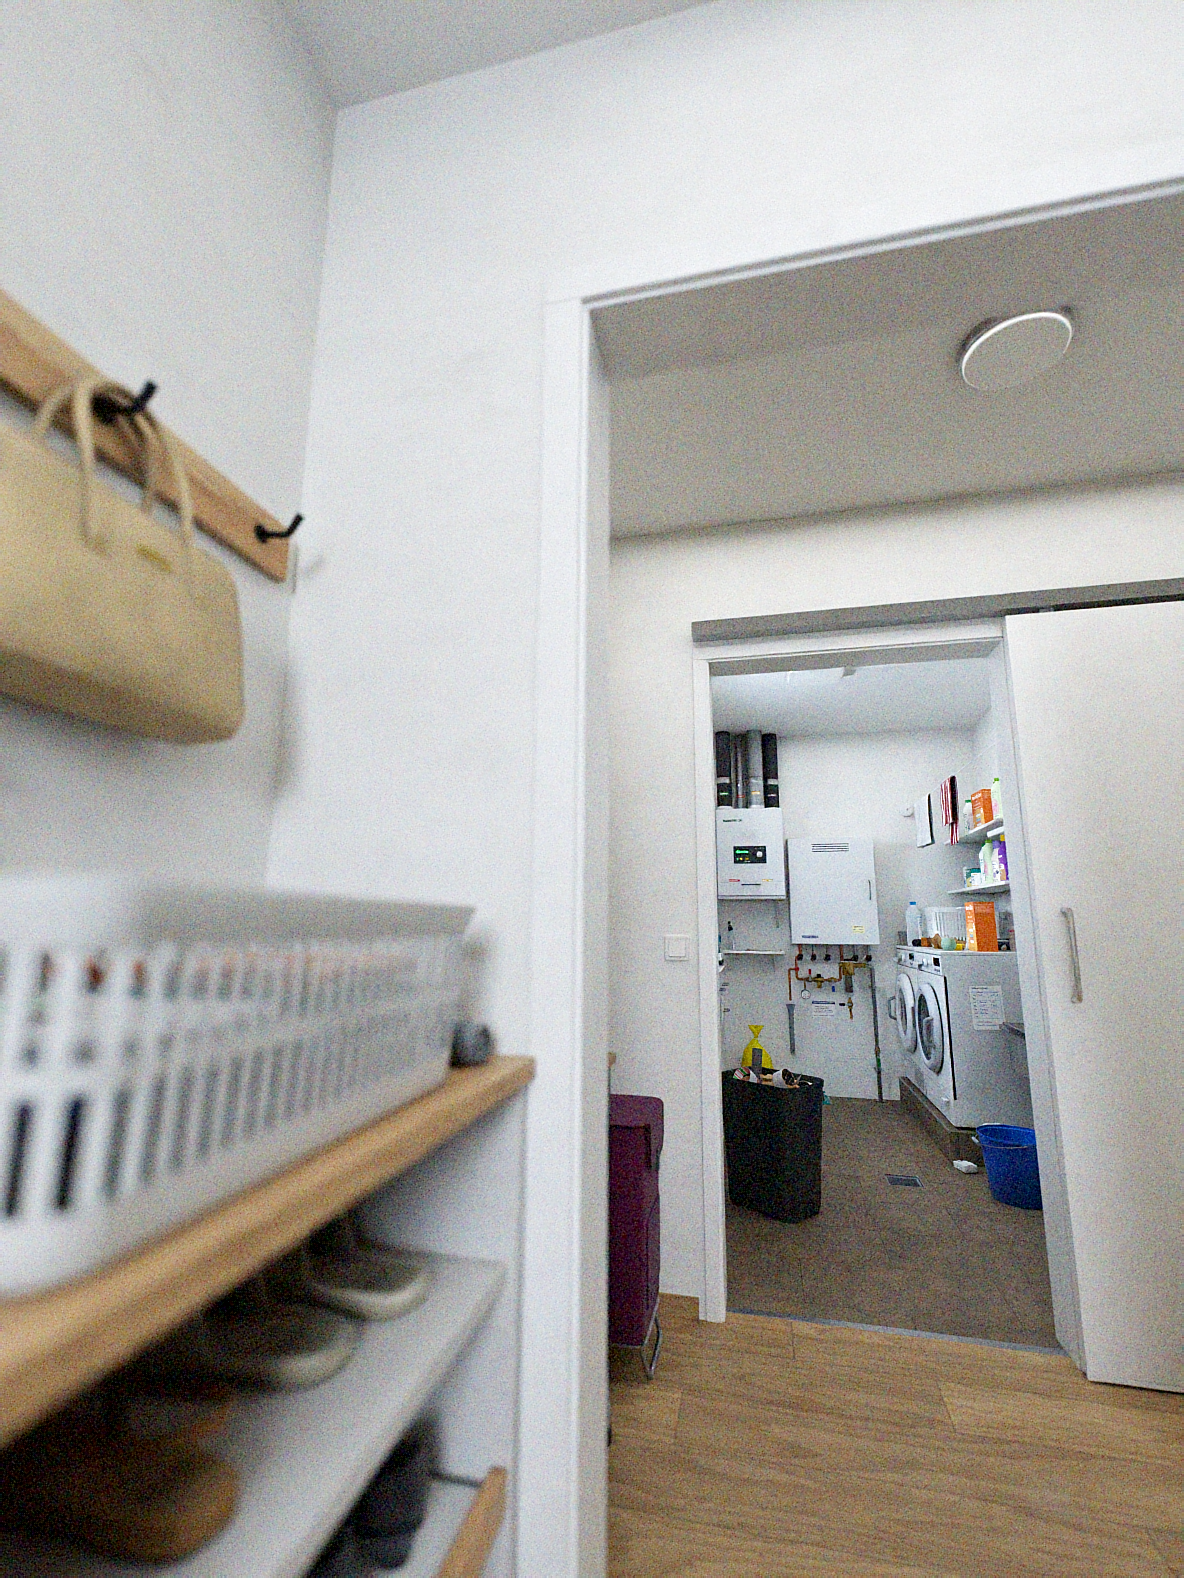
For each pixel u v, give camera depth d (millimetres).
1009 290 986
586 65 1103
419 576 1002
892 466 2142
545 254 1054
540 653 921
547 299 1022
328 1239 748
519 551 972
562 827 871
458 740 941
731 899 4961
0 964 627
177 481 757
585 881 879
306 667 1019
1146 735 1993
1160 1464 1497
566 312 1011
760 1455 1514
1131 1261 1785
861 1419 1626
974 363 1697
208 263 905
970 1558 1271
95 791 723
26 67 680
